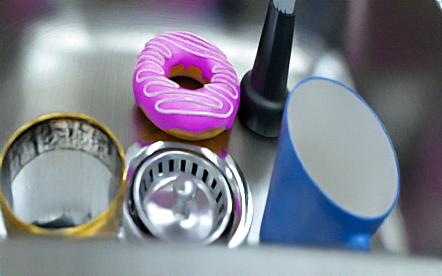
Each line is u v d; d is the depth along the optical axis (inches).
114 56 17.78
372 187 10.83
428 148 11.30
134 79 15.86
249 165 15.43
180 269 4.40
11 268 4.43
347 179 11.93
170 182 15.98
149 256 4.47
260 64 14.86
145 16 17.56
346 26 15.48
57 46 17.66
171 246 4.52
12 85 16.47
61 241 4.56
